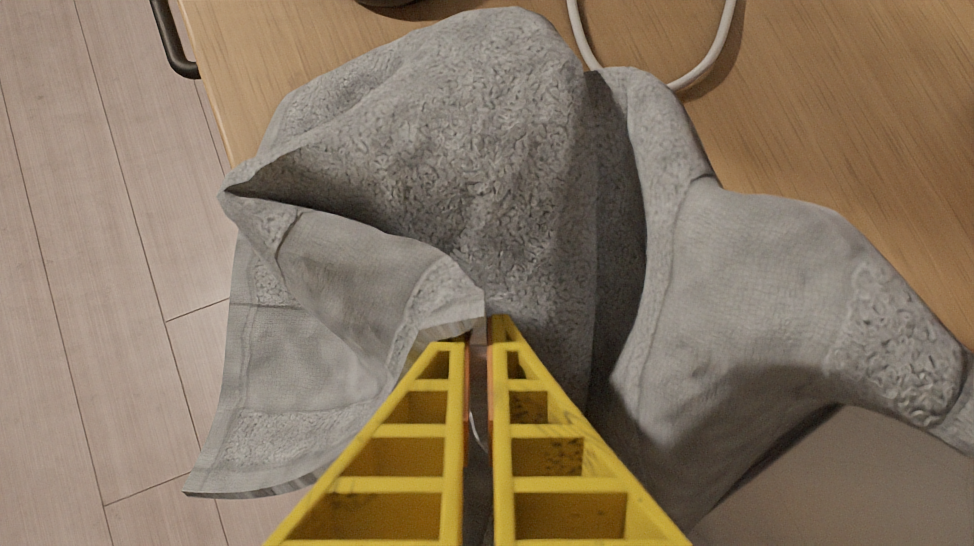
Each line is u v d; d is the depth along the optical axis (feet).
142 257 3.667
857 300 0.451
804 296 0.472
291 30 0.996
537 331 0.691
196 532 3.328
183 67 1.336
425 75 0.657
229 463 0.813
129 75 3.931
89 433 3.447
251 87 0.974
